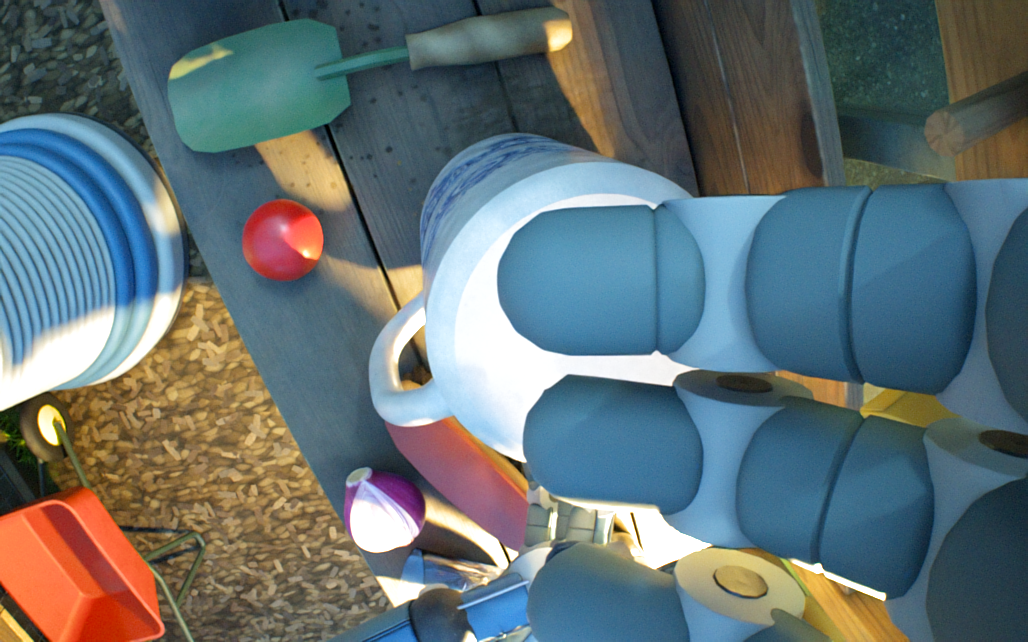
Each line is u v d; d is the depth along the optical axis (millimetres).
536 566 290
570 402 104
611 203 251
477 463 468
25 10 1004
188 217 433
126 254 1021
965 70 189
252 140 397
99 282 972
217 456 1426
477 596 286
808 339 72
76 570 1239
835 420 85
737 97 379
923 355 61
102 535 1110
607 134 461
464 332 261
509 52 404
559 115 451
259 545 1533
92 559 1234
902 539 70
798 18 284
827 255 68
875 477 75
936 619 60
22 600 1099
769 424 91
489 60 410
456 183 348
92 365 1057
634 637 95
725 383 103
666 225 85
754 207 78
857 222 67
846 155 389
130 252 1049
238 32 394
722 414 94
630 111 457
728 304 81
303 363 487
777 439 88
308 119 398
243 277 455
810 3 282
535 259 87
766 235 75
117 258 1001
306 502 1508
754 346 81
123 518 1448
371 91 424
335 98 401
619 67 444
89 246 940
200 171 423
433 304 261
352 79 419
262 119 405
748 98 366
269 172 432
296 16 397
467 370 267
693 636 93
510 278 90
